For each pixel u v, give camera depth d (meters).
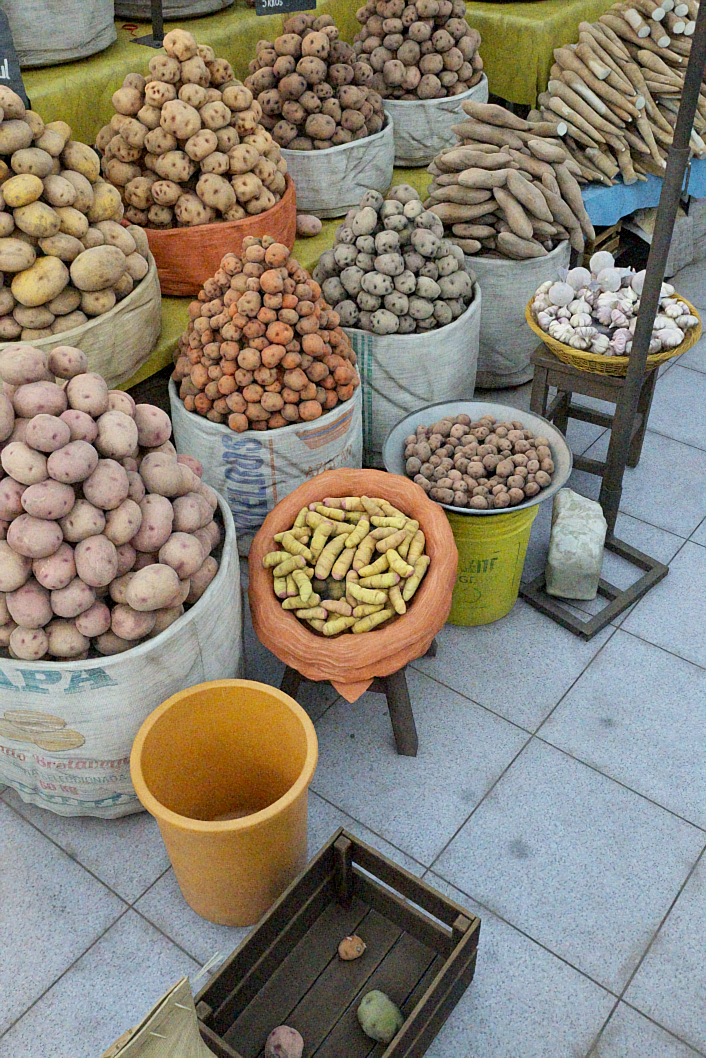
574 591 2.407
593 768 2.093
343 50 2.841
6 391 1.706
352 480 2.079
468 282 2.581
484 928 1.833
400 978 1.757
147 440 1.802
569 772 2.086
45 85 2.621
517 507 2.072
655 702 2.223
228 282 2.262
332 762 2.114
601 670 2.296
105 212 2.218
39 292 2.070
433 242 2.520
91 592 1.655
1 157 2.091
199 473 1.947
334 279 2.587
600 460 2.902
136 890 1.900
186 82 2.461
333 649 1.899
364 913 1.848
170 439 2.682
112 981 1.770
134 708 1.775
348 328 2.577
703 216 3.754
